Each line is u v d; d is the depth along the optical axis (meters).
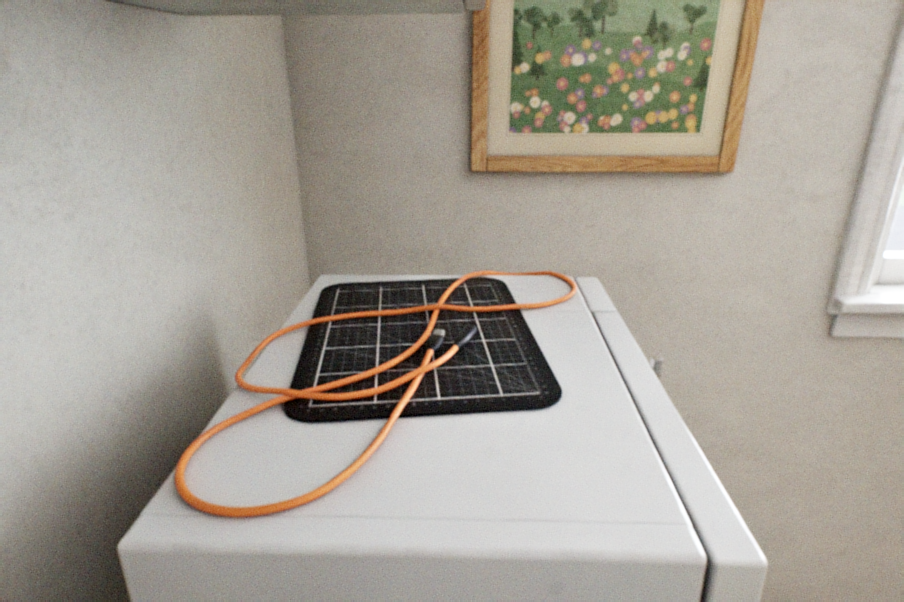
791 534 1.333
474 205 1.089
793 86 0.995
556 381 0.484
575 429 0.425
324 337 0.568
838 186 1.051
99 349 0.511
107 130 0.522
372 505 0.353
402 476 0.378
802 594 1.395
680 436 0.419
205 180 0.709
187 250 0.665
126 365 0.551
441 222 1.103
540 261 1.123
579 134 1.022
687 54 0.970
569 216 1.089
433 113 1.032
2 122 0.408
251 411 0.442
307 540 0.328
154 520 0.344
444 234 1.111
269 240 0.930
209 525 0.340
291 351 0.547
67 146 0.471
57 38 0.461
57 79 0.460
